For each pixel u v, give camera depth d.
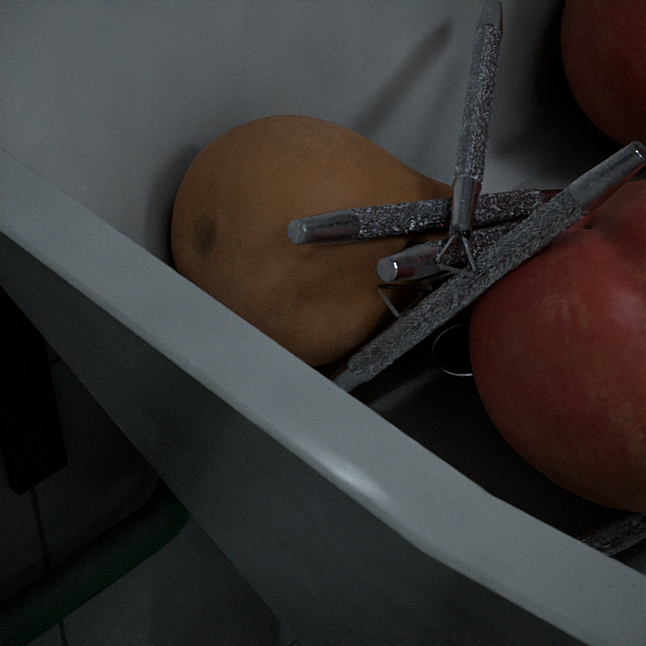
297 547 0.269
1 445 0.588
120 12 0.383
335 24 0.432
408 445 0.212
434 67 0.462
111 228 0.249
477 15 0.470
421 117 0.463
